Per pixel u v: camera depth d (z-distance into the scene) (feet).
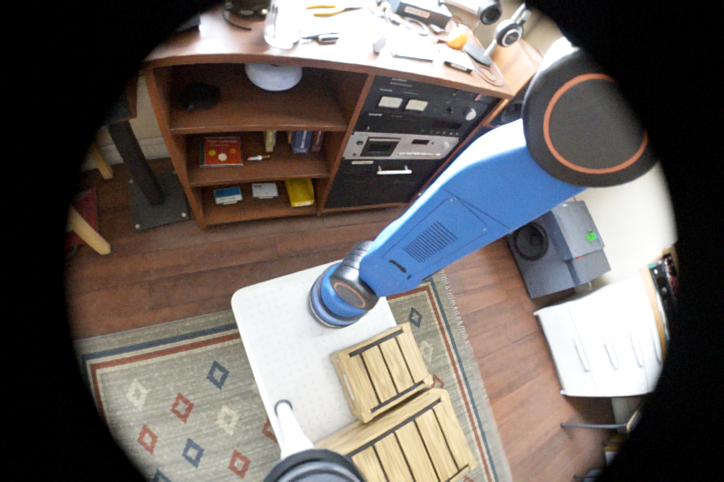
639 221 4.898
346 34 2.027
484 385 4.657
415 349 2.975
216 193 3.622
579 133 0.594
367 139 2.955
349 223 4.739
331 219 4.637
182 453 2.863
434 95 2.568
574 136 0.606
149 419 2.849
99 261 3.166
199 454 2.931
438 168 3.948
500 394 4.715
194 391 3.148
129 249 3.370
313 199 4.039
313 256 4.308
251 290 2.962
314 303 2.832
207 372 3.274
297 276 3.196
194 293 3.526
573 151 0.635
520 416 4.719
